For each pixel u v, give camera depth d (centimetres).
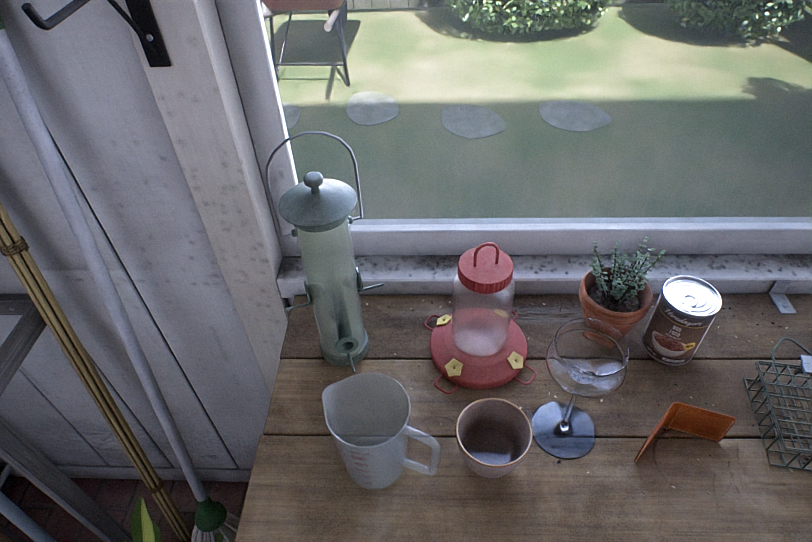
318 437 70.9
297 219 59.2
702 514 61.9
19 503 147.5
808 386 73.2
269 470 67.8
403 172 83.7
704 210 87.0
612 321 73.3
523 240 87.6
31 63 65.8
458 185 85.2
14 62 62.3
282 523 63.1
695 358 77.7
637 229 85.4
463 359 75.1
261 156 77.7
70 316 100.9
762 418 70.3
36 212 82.9
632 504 63.1
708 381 74.7
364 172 83.9
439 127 78.0
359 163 82.8
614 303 76.6
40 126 66.8
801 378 74.4
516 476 66.1
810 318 82.0
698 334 71.9
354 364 79.1
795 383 73.9
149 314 100.2
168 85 64.8
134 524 91.6
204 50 61.6
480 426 68.7
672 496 63.6
